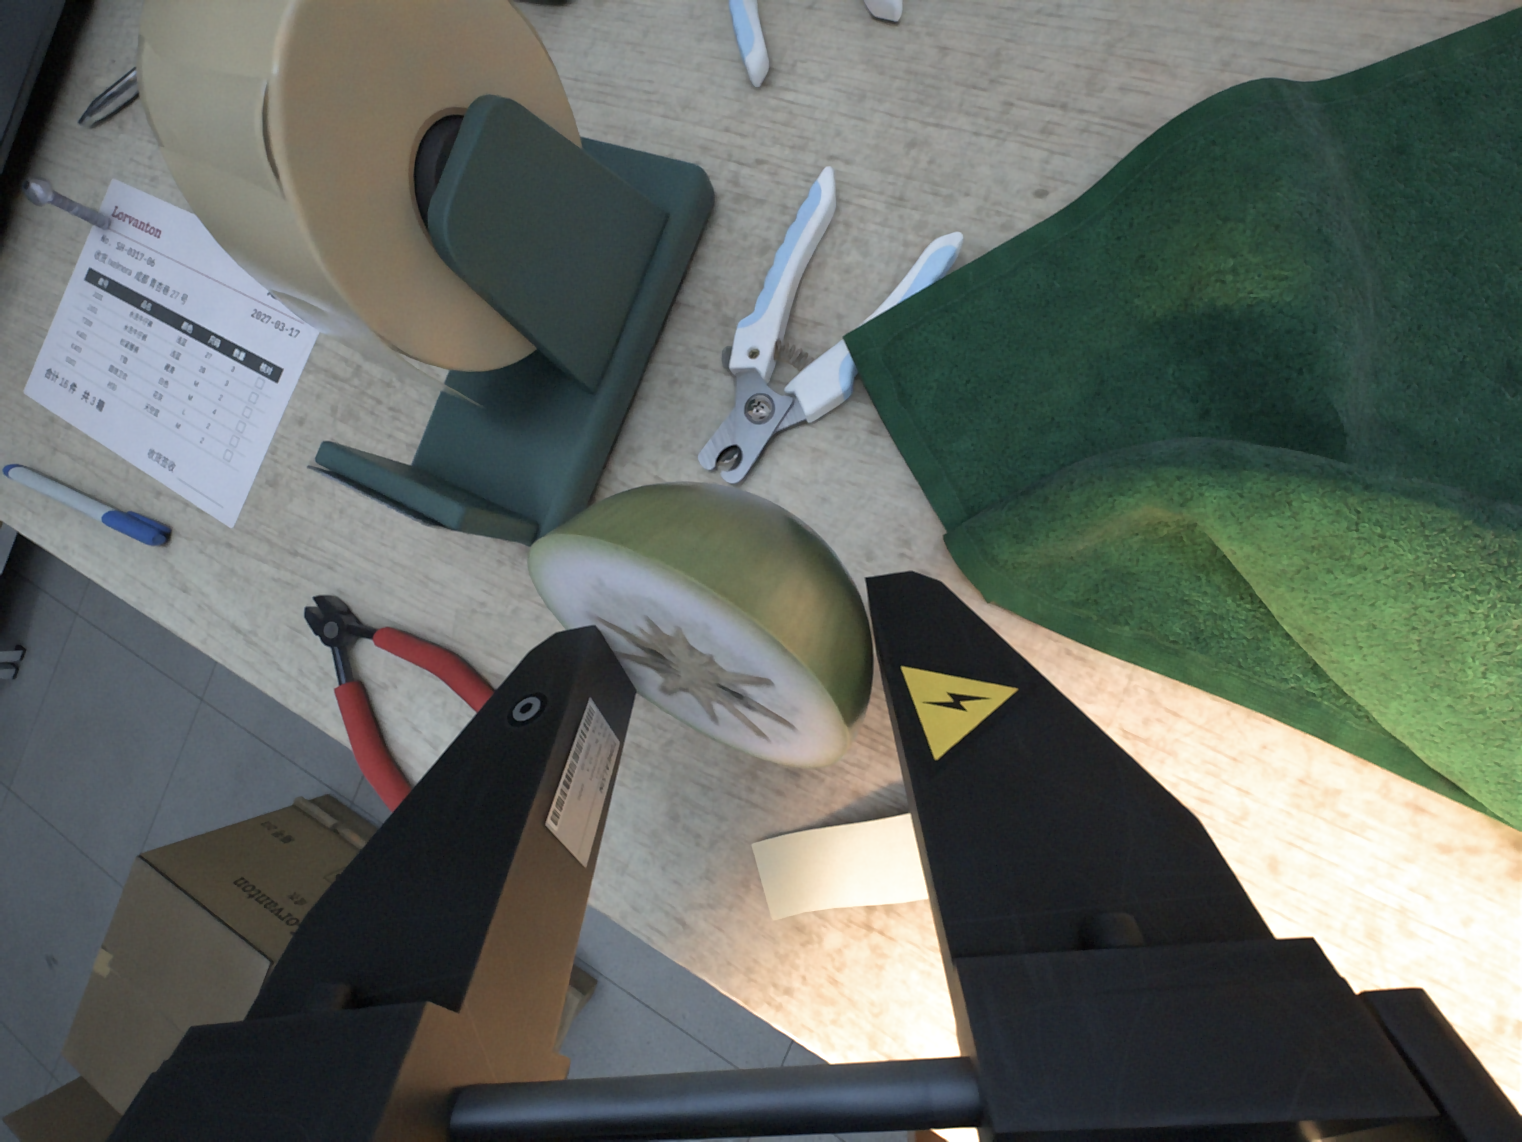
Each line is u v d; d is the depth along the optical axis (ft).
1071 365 0.641
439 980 0.235
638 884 0.738
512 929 0.262
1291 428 0.536
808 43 0.760
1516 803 0.484
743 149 0.773
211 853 3.569
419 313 0.509
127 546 1.013
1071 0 0.681
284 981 0.250
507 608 0.814
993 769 0.253
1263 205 0.536
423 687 0.839
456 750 0.337
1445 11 0.589
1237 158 0.553
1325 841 0.566
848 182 0.733
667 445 0.770
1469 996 0.532
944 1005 0.640
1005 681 0.288
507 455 0.746
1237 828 0.585
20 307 1.134
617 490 0.784
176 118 0.402
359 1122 0.185
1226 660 0.585
